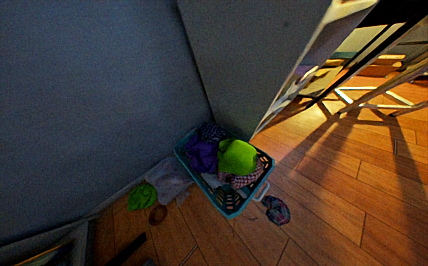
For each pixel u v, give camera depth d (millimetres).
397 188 482
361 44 1296
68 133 286
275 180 587
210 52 289
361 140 678
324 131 774
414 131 666
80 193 445
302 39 149
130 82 305
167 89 399
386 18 465
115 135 380
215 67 324
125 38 243
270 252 406
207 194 404
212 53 287
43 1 161
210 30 237
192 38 294
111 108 316
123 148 441
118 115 342
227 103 456
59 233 470
